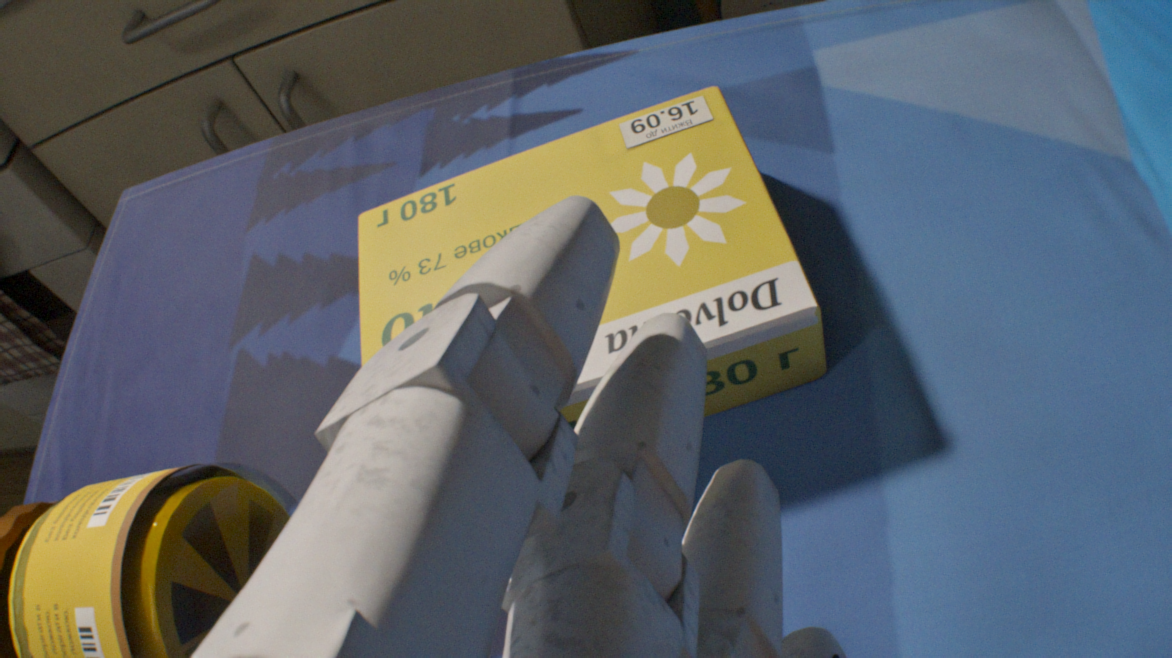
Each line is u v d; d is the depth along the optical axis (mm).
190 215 291
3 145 657
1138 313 170
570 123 256
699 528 94
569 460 63
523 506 52
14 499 1365
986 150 207
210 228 282
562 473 61
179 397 241
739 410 188
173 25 586
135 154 703
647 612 60
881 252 200
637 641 57
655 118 203
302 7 587
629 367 92
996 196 199
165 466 227
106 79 623
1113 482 152
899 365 183
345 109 678
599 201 193
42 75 608
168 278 275
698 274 174
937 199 204
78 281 819
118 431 241
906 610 153
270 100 663
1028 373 172
